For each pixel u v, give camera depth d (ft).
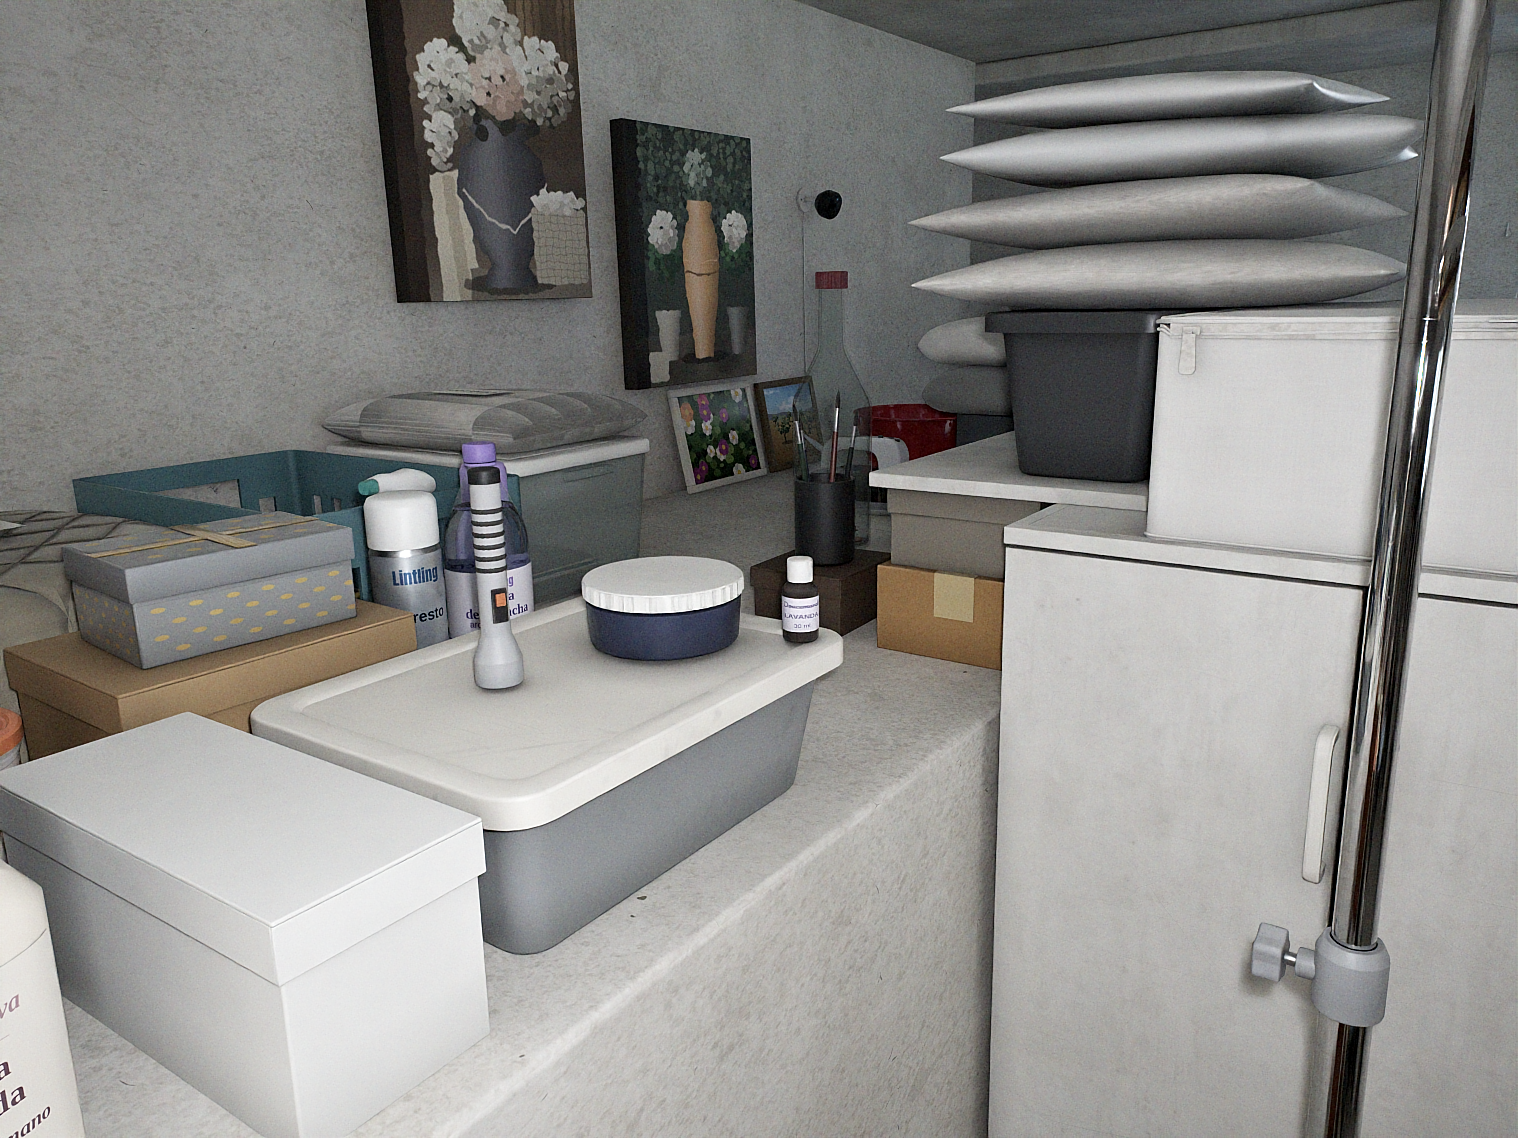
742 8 7.694
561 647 3.047
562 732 2.463
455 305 6.013
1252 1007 3.295
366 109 5.447
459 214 5.817
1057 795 3.514
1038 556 3.386
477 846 2.028
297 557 2.956
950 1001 3.641
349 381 5.544
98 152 4.506
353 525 3.812
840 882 2.922
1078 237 3.879
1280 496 3.017
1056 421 3.868
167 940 1.947
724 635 2.936
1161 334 3.113
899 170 9.708
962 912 3.635
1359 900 2.075
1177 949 3.391
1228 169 3.548
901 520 4.184
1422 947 2.995
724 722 2.605
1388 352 2.806
